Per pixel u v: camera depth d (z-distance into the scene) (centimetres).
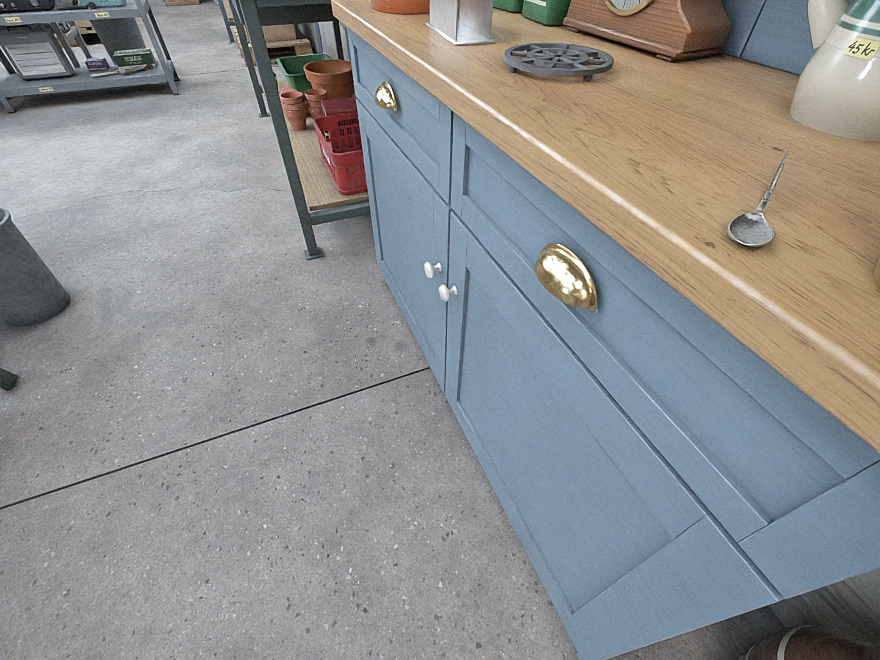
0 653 79.7
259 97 271.0
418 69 60.1
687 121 43.0
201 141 249.3
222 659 79.4
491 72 54.8
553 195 43.0
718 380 31.7
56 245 173.4
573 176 35.6
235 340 136.9
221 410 118.1
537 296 51.8
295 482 103.7
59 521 96.7
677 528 39.7
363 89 100.7
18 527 95.7
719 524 35.3
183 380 125.3
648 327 36.9
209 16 516.6
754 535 31.7
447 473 105.6
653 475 40.8
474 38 66.7
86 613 84.3
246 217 190.0
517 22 78.0
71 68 291.4
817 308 23.1
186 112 283.0
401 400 121.0
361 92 103.3
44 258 167.1
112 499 100.3
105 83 288.1
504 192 53.6
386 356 132.7
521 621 84.0
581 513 58.9
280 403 119.9
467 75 53.7
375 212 128.4
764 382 27.6
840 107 39.1
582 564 63.3
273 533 95.3
